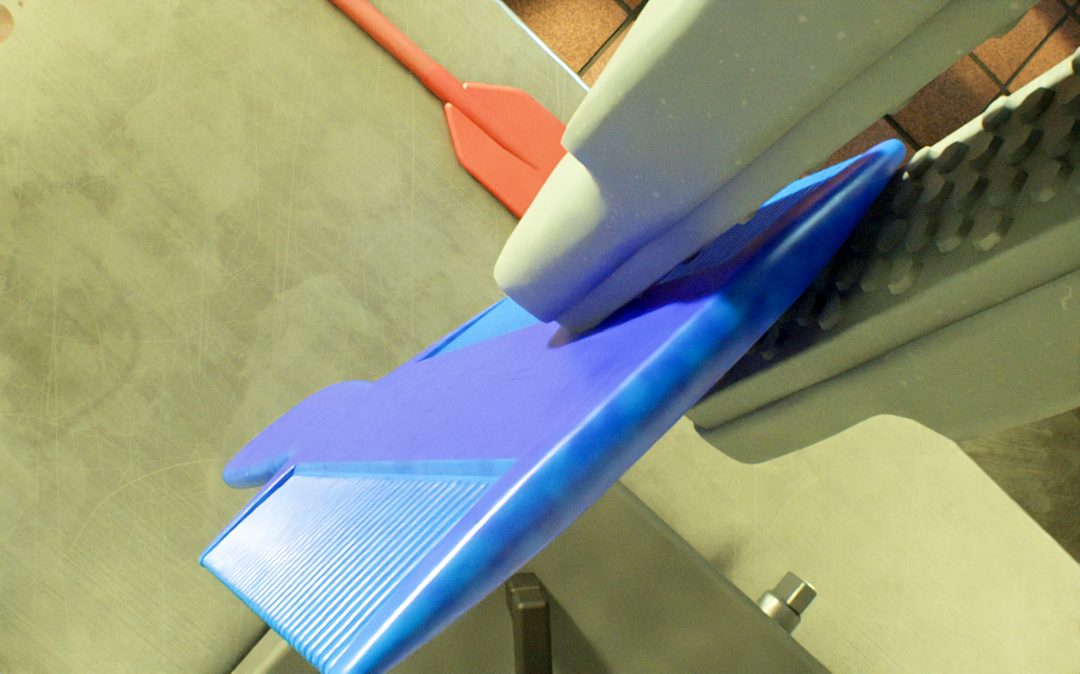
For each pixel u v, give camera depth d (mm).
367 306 523
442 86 513
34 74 495
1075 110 69
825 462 563
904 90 60
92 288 503
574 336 100
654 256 84
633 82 69
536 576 458
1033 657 586
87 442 505
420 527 82
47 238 499
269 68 512
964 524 577
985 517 579
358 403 171
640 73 68
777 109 64
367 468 116
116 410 507
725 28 62
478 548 68
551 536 70
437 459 93
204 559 149
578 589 468
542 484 70
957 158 81
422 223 526
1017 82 1543
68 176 499
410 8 521
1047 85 75
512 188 523
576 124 75
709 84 66
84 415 504
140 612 512
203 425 513
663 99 69
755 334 78
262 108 512
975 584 579
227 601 518
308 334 519
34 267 499
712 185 73
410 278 526
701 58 65
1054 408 74
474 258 530
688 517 553
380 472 111
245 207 512
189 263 509
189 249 509
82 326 503
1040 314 67
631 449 73
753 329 78
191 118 507
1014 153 72
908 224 82
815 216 83
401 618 67
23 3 494
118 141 502
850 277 84
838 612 567
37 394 501
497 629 463
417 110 523
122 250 504
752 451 100
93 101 500
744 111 66
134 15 501
